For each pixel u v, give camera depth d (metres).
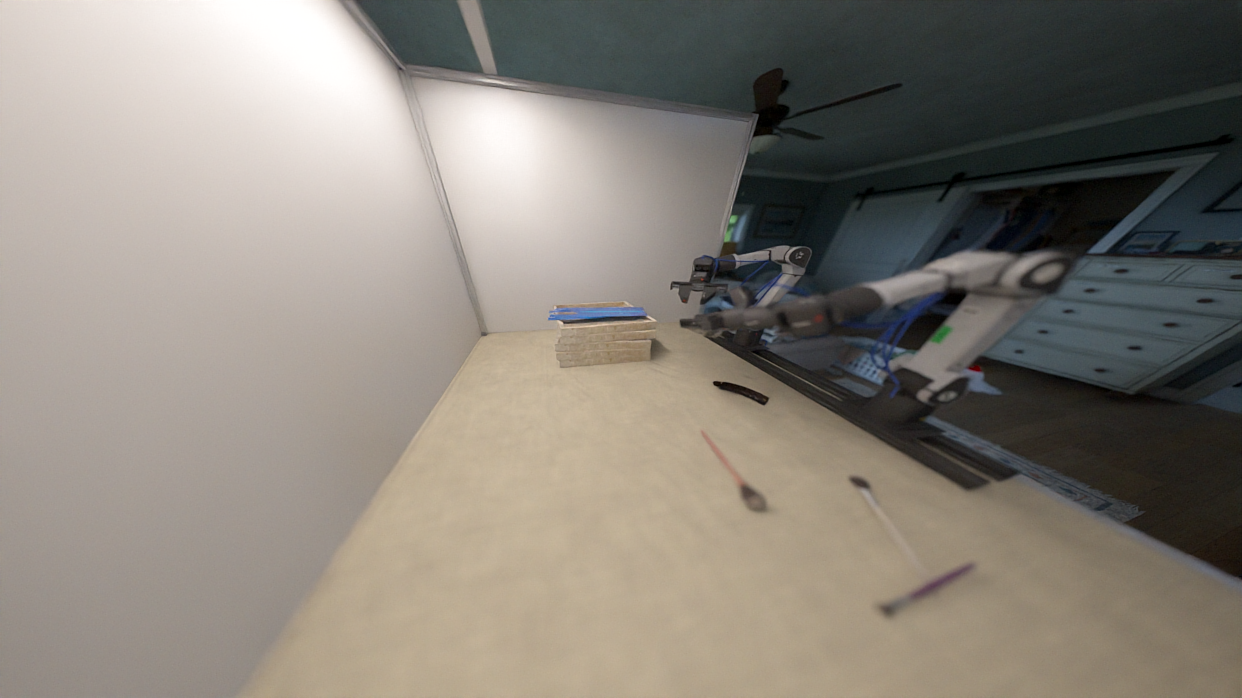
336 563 0.299
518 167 0.766
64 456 0.149
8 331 0.138
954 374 0.416
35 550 0.138
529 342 0.966
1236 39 1.219
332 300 0.344
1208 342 1.521
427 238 0.648
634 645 0.241
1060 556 0.316
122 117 0.185
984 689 0.220
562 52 1.362
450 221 0.790
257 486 0.238
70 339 0.155
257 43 0.286
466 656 0.233
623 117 0.753
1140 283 1.818
